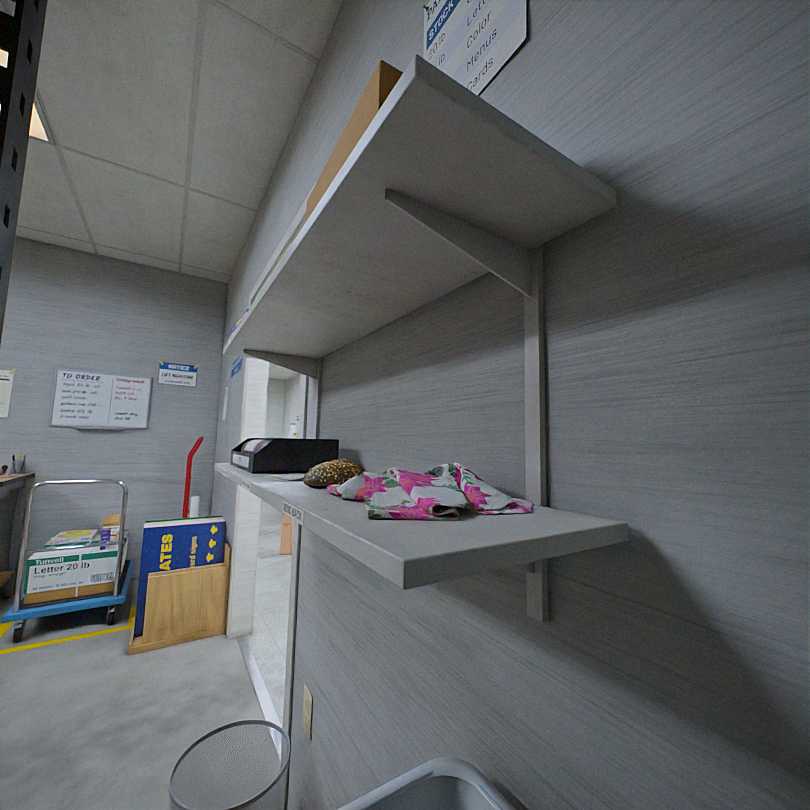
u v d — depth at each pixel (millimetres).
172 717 1620
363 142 348
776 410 306
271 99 1732
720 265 345
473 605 577
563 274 486
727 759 316
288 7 1362
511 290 560
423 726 657
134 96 1733
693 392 356
